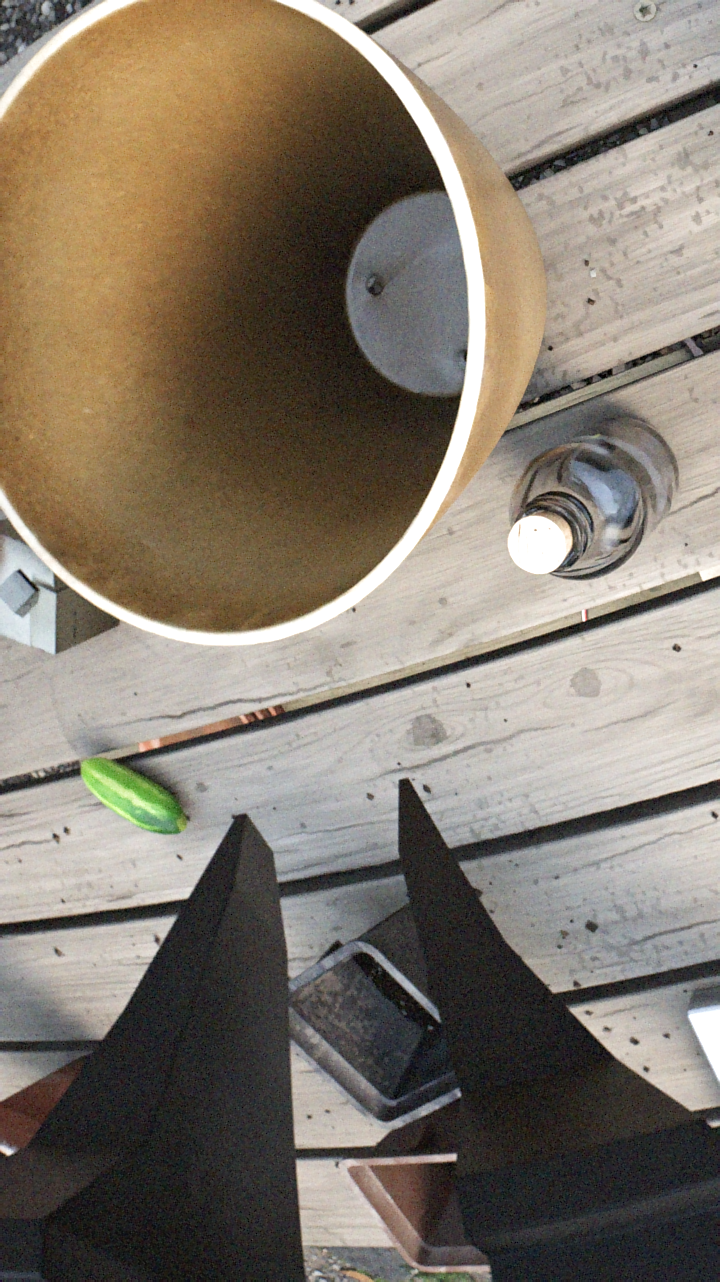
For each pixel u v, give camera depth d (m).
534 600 0.375
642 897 0.377
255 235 0.331
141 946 0.419
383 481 0.314
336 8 0.372
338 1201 0.417
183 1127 0.092
